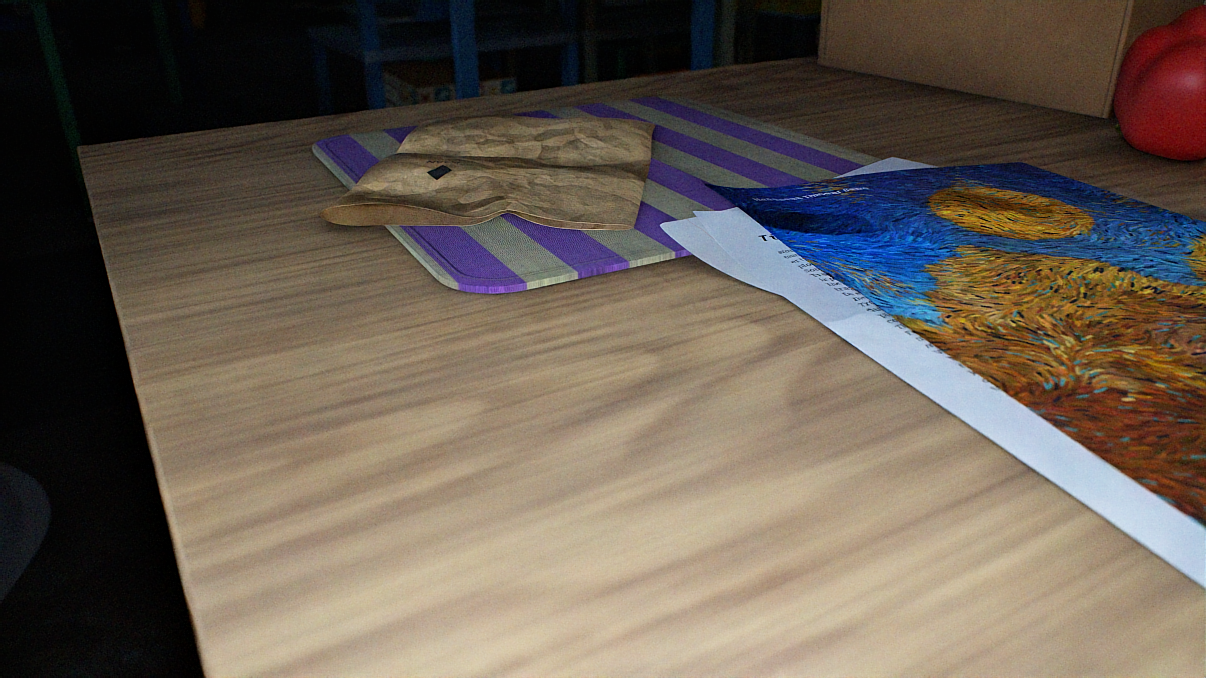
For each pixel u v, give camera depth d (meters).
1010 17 0.682
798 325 0.343
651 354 0.323
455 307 0.362
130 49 5.943
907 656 0.194
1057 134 0.602
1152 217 0.442
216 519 0.241
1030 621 0.203
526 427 0.280
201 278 0.394
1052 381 0.296
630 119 0.643
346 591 0.215
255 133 0.637
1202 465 0.253
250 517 0.241
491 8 2.580
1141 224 0.433
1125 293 0.360
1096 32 0.631
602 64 5.259
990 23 0.697
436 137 0.572
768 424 0.279
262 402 0.296
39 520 1.116
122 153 0.592
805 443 0.270
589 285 0.381
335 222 0.445
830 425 0.278
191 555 0.227
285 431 0.280
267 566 0.223
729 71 0.830
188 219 0.467
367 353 0.327
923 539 0.229
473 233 0.430
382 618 0.207
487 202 0.451
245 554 0.227
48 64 2.599
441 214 0.455
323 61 2.811
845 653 0.195
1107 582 0.214
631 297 0.369
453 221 0.445
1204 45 0.501
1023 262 0.390
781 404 0.290
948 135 0.603
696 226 0.418
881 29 0.784
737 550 0.226
